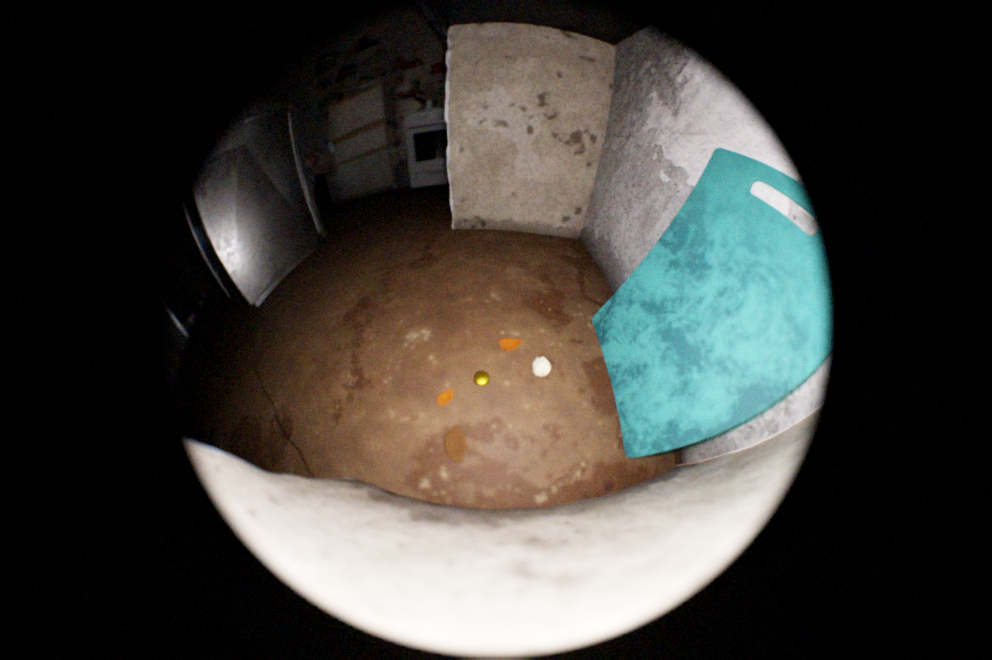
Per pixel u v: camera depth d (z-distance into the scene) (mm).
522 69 204
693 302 156
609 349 310
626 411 230
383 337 332
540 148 437
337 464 163
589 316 395
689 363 150
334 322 349
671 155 159
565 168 482
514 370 303
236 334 262
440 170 1349
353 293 420
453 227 696
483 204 618
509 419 248
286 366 250
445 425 237
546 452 215
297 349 285
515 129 391
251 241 259
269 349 266
